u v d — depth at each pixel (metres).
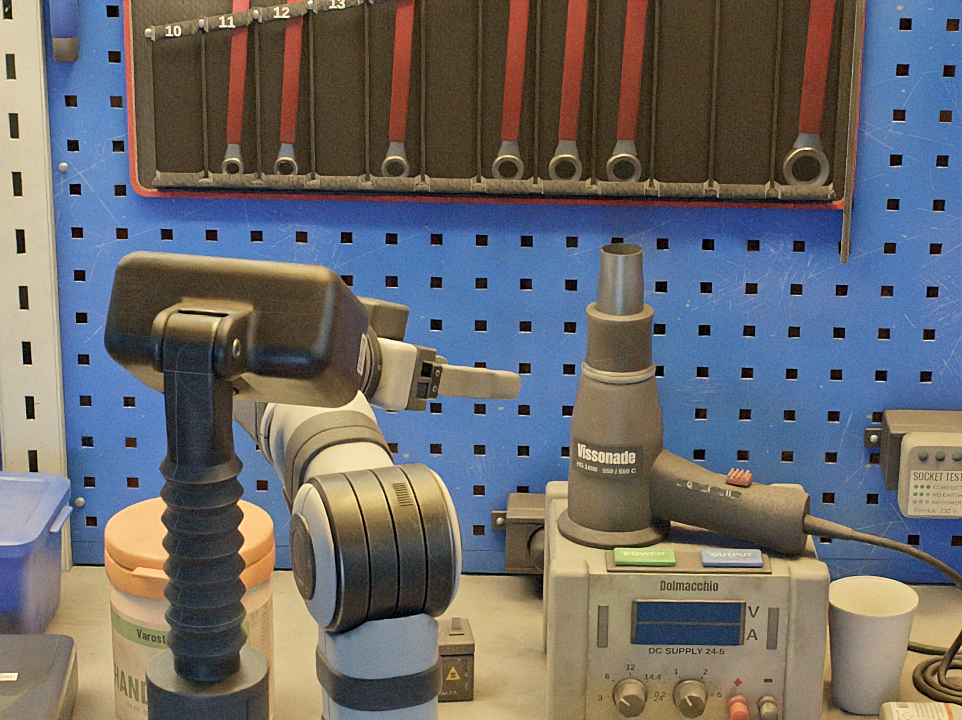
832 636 1.920
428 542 1.092
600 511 1.873
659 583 1.833
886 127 2.012
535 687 1.966
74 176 2.050
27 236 2.057
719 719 1.872
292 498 1.165
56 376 2.099
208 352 0.980
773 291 2.064
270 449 1.186
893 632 1.896
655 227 2.048
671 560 1.839
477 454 2.174
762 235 2.047
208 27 1.988
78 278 2.129
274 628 2.061
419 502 1.097
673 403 2.101
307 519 1.098
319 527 1.087
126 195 2.055
